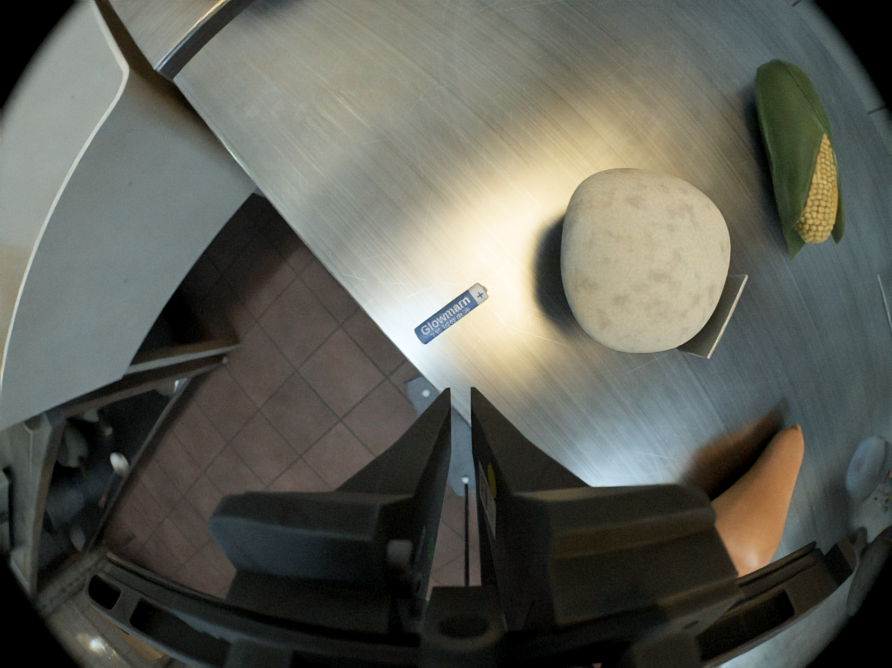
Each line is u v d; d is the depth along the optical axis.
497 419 0.100
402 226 0.205
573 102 0.193
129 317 0.471
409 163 0.201
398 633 0.051
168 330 0.910
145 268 0.428
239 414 1.118
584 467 0.213
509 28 0.189
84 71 0.317
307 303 1.073
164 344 0.901
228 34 0.195
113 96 0.422
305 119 0.201
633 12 0.182
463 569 1.134
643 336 0.133
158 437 1.150
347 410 1.097
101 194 0.258
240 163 0.205
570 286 0.147
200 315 1.094
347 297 1.066
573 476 0.072
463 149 0.199
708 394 0.205
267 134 0.202
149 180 0.313
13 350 0.238
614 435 0.210
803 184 0.147
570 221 0.140
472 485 1.089
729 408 0.205
